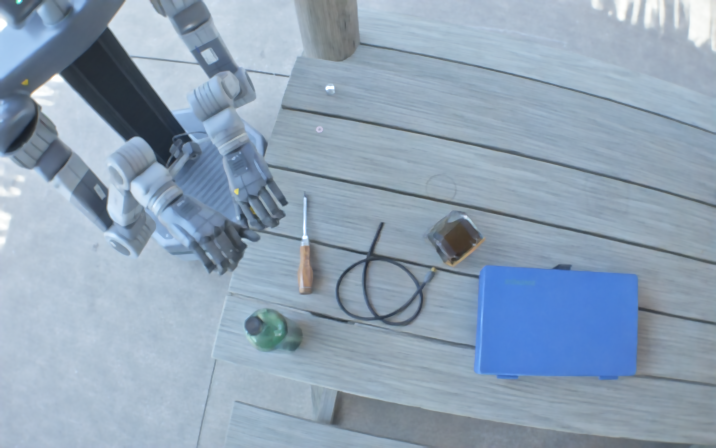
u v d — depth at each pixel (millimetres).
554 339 1051
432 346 1101
